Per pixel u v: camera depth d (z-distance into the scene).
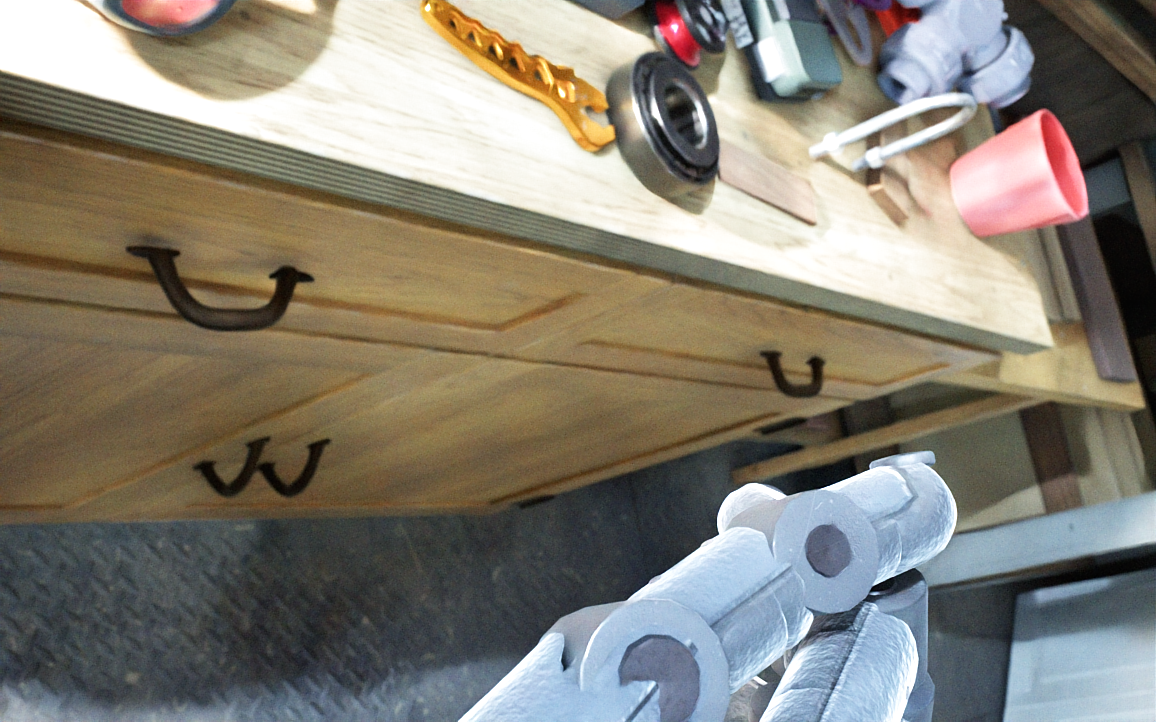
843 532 0.186
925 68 1.068
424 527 1.763
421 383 0.964
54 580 1.328
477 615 1.792
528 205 0.657
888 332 1.082
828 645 0.192
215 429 1.018
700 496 2.324
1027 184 1.124
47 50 0.457
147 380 0.853
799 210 0.896
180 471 1.113
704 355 1.071
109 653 1.352
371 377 0.927
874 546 0.188
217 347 0.788
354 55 0.586
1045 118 1.170
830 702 0.180
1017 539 2.212
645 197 0.750
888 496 0.193
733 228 0.824
